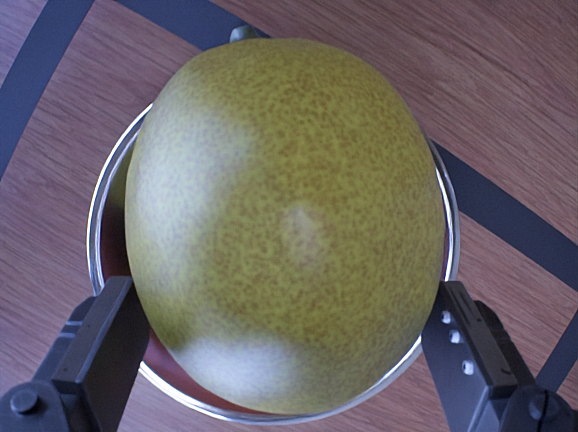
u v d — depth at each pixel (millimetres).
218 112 75
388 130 80
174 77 86
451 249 277
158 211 77
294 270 72
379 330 80
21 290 355
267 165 71
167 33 340
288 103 74
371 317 78
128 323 98
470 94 371
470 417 80
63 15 329
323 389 83
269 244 71
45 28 329
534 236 394
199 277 75
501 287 398
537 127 381
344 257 72
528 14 367
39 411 65
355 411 399
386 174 76
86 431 76
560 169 389
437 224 86
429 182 84
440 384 98
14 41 327
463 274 392
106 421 82
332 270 72
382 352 83
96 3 331
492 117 376
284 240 71
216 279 74
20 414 63
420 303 87
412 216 80
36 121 338
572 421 64
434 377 102
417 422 408
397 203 77
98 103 342
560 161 388
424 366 400
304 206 70
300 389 82
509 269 396
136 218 83
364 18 354
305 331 75
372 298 76
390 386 399
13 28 326
